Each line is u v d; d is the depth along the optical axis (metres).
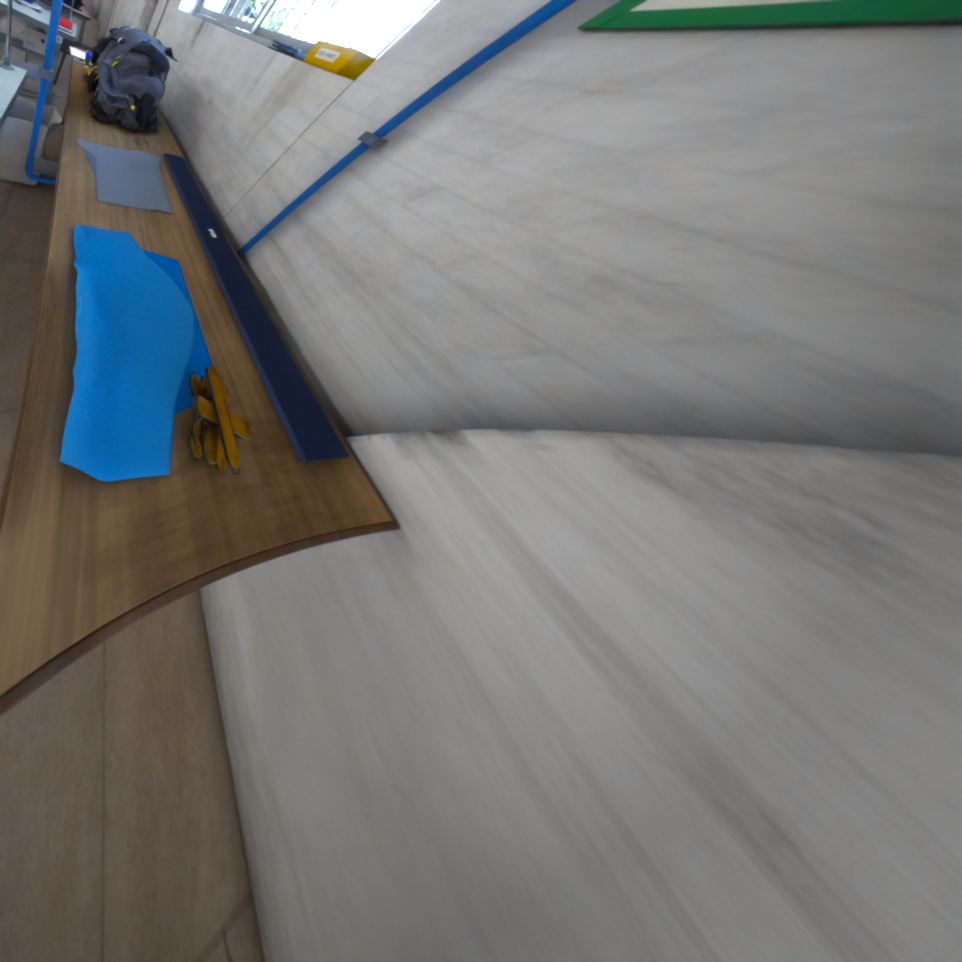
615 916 0.406
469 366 0.522
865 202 0.393
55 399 0.396
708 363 0.416
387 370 0.600
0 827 0.617
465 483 0.445
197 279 0.689
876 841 0.333
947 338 0.371
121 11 4.724
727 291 0.415
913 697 0.321
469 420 0.520
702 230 0.427
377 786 0.531
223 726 0.741
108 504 0.352
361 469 0.519
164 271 0.661
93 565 0.324
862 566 0.325
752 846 0.359
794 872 0.351
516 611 0.424
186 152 1.537
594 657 0.394
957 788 0.318
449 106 0.601
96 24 8.326
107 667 0.712
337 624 0.561
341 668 0.559
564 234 0.479
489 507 0.432
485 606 0.440
